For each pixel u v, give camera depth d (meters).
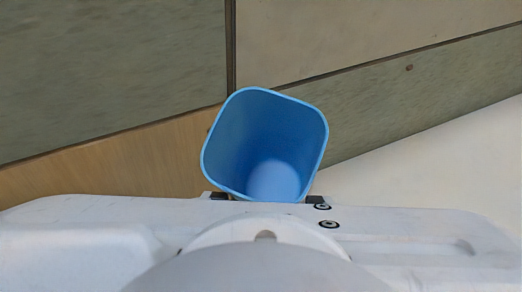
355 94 0.413
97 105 0.270
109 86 0.263
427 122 0.554
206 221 0.137
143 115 0.297
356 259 0.108
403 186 0.493
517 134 0.573
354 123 0.458
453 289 0.097
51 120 0.261
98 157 0.307
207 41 0.274
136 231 0.098
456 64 0.468
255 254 0.060
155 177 0.359
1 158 0.264
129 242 0.095
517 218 0.470
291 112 0.219
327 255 0.065
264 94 0.213
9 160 0.269
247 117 0.235
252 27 0.283
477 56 0.478
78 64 0.240
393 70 0.412
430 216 0.151
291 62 0.330
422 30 0.383
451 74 0.481
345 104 0.418
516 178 0.514
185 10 0.248
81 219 0.133
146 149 0.326
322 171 0.501
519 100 0.630
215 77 0.303
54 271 0.096
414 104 0.494
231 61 0.303
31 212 0.129
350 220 0.143
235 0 0.260
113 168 0.324
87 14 0.220
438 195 0.487
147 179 0.356
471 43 0.447
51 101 0.250
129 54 0.252
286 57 0.323
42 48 0.222
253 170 0.295
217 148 0.217
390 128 0.512
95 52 0.240
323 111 0.408
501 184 0.505
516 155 0.543
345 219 0.144
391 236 0.130
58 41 0.224
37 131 0.262
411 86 0.456
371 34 0.351
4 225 0.103
